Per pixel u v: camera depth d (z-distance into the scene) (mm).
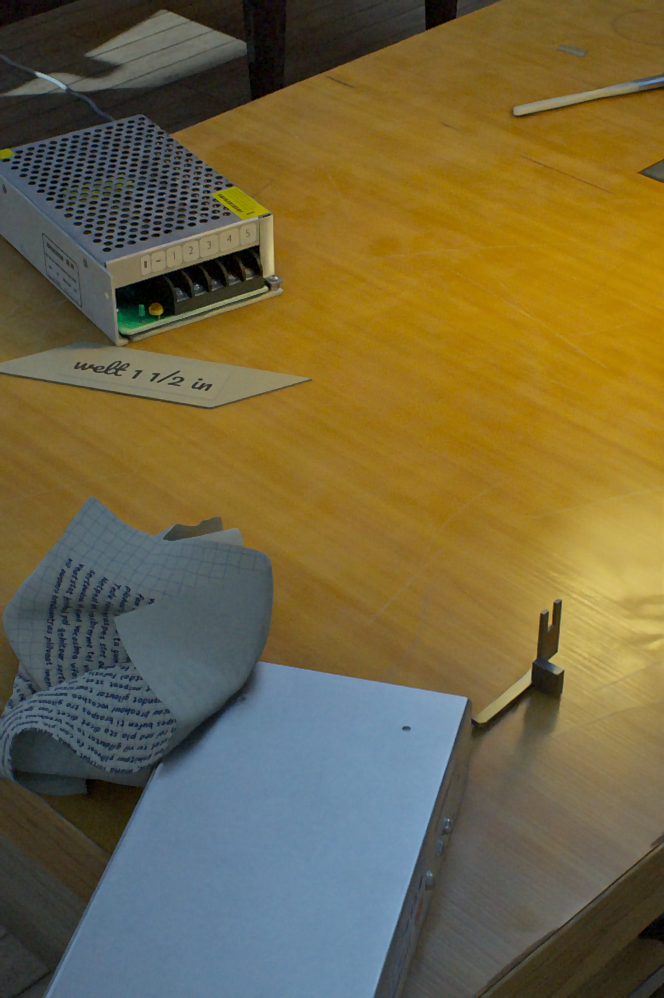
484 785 691
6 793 707
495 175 1088
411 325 953
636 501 831
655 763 699
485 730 714
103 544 695
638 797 685
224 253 958
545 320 957
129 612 661
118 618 658
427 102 1169
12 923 804
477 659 747
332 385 909
